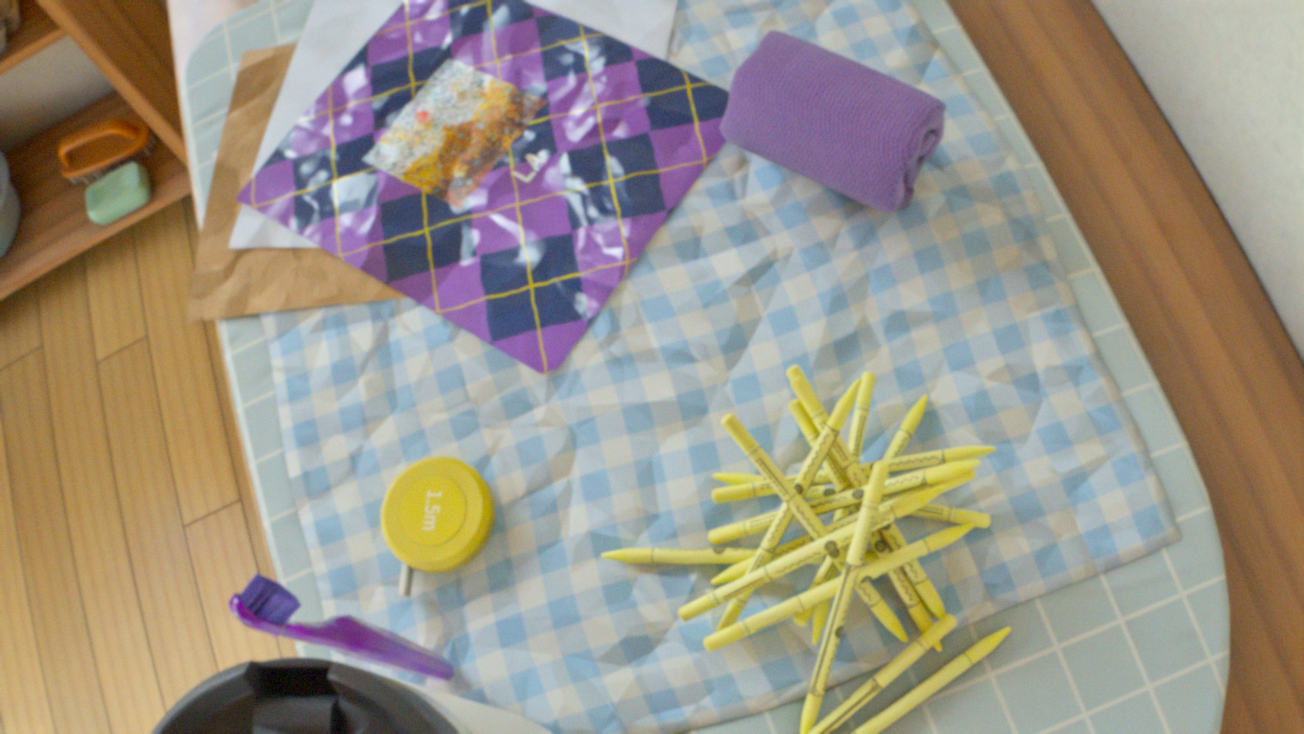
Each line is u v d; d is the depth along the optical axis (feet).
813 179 1.519
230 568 4.145
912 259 1.572
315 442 1.533
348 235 1.581
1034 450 1.519
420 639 1.482
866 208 1.588
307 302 1.569
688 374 1.544
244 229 1.590
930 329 1.552
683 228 1.585
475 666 1.475
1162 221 1.698
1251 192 1.599
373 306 1.572
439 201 1.589
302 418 1.541
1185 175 1.714
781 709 1.463
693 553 1.477
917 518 1.504
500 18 1.651
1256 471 1.623
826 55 1.446
